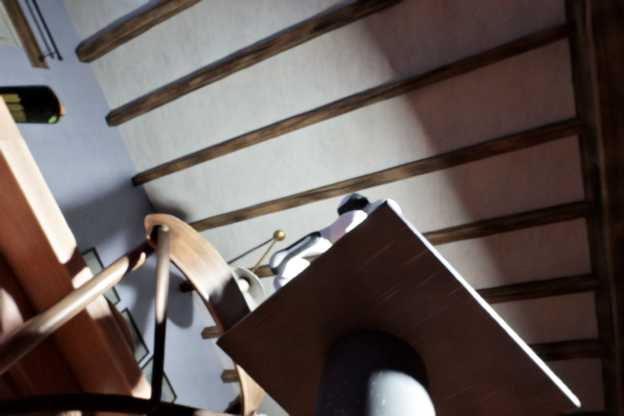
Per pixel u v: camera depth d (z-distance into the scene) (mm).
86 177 2452
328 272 398
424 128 2235
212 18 2363
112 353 634
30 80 2216
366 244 374
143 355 2553
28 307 640
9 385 689
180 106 2649
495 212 2288
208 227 2820
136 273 2687
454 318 375
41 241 579
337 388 340
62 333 649
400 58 2136
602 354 2297
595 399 2535
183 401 2835
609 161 1834
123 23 2429
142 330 2609
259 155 2609
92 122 2618
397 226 358
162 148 2818
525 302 2435
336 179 2510
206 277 632
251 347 470
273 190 2675
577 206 2059
